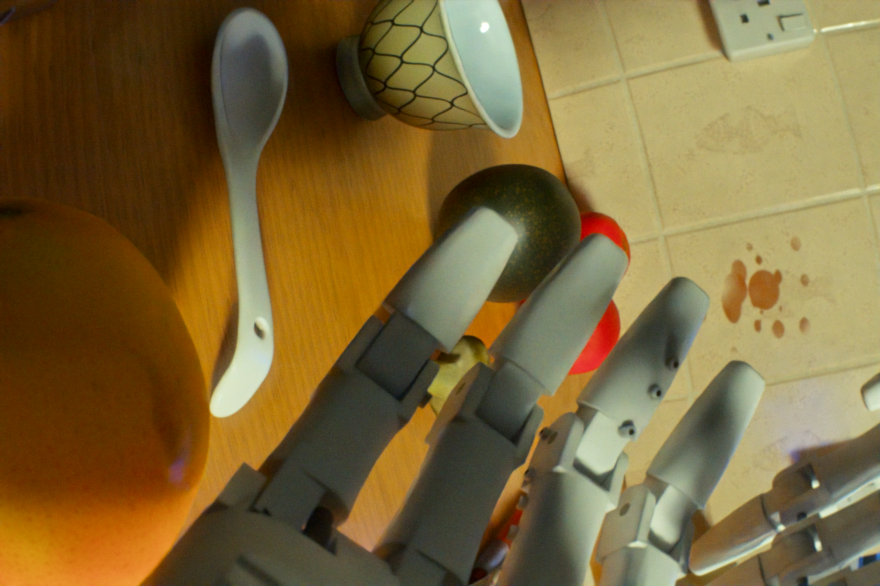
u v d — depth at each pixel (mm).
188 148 176
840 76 483
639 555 106
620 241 483
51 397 64
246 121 196
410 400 99
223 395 164
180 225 170
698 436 117
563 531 99
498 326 375
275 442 190
